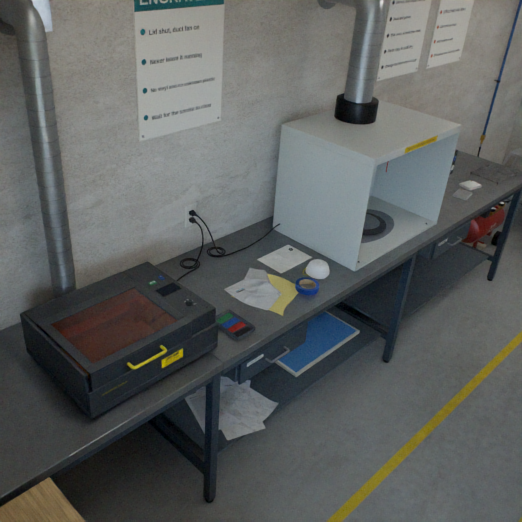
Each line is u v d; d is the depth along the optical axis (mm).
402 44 3617
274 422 3243
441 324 4104
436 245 3470
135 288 2331
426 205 3426
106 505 2745
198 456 3015
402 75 3774
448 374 3667
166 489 2838
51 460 1864
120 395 2057
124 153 2466
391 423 3290
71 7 2046
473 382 3618
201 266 2884
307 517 2757
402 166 3452
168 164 2666
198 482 2883
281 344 2632
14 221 2232
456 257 4475
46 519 1690
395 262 3076
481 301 4378
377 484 2938
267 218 3358
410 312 3831
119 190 2528
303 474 2961
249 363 2501
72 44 2105
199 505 2775
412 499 2876
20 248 2299
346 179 2769
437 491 2925
